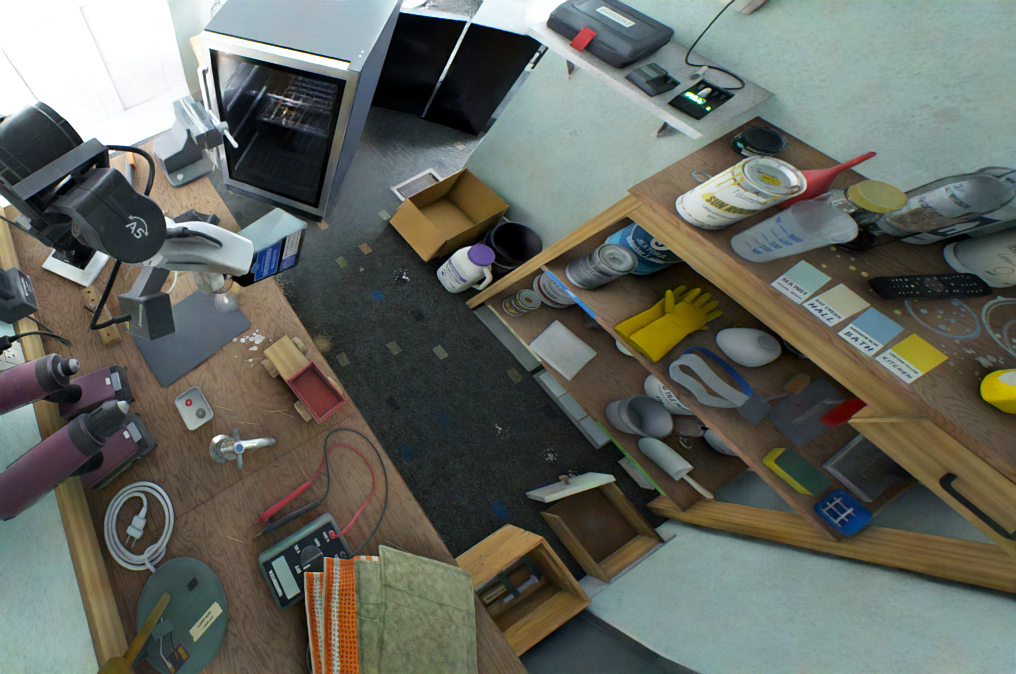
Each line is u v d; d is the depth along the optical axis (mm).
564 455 1357
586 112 1228
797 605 833
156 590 558
